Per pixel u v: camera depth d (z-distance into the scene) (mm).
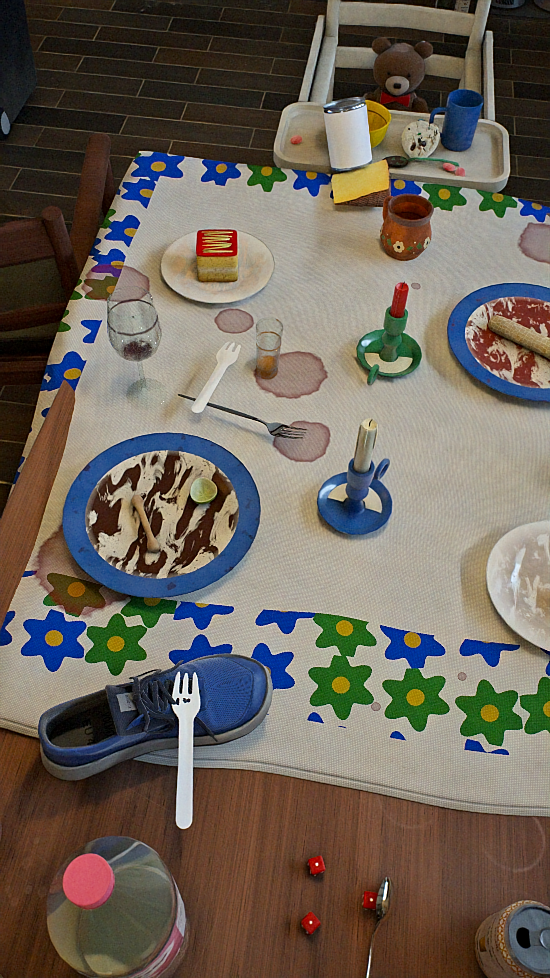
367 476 1034
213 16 3532
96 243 1421
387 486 1147
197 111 3089
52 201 2744
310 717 950
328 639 1009
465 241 1467
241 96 3158
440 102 3165
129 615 1022
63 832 872
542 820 890
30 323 1575
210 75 3244
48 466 1156
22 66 2950
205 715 880
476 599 1046
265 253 1409
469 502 1134
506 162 1577
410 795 901
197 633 1009
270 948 813
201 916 828
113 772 910
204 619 1021
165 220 1479
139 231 1453
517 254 1450
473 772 917
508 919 730
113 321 1311
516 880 854
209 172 1545
